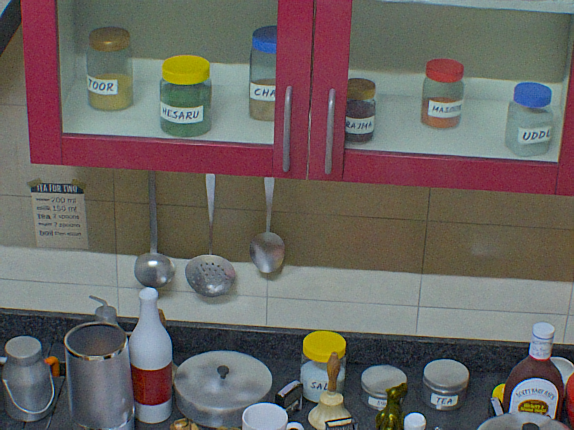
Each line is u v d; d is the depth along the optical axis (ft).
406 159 7.414
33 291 9.285
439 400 8.889
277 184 8.744
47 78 7.302
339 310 9.200
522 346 9.181
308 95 7.259
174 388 8.839
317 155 7.437
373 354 9.283
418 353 9.256
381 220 8.829
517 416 8.381
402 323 9.221
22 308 9.370
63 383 9.048
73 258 9.127
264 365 9.015
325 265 9.027
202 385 8.791
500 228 8.802
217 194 8.809
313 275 9.072
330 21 7.038
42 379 8.576
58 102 7.372
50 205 8.927
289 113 7.171
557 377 8.501
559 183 7.426
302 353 9.315
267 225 8.780
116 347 8.429
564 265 8.912
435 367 8.969
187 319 9.316
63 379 9.088
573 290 9.005
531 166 7.385
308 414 8.863
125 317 9.321
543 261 8.907
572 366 9.016
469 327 9.204
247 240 8.968
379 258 8.974
